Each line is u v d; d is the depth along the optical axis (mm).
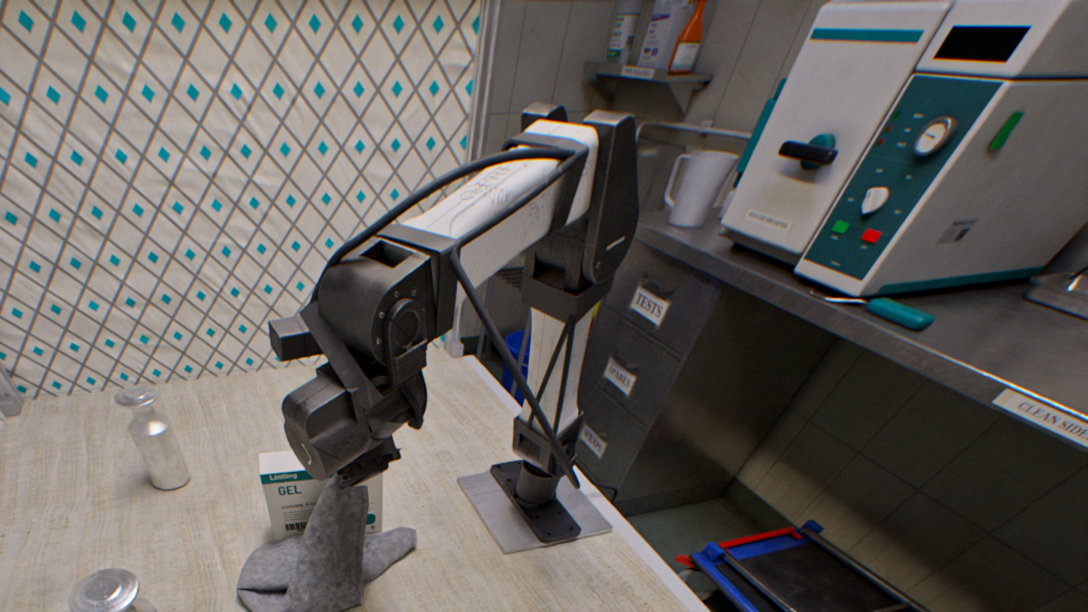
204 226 844
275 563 645
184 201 811
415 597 650
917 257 928
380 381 365
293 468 619
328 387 365
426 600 647
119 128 726
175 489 796
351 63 743
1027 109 766
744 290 1141
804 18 1385
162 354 982
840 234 962
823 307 996
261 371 1064
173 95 716
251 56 709
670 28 1634
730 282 1169
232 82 723
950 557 1331
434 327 359
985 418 1211
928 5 789
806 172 994
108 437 893
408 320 331
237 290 933
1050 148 829
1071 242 1023
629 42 1826
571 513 748
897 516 1425
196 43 685
